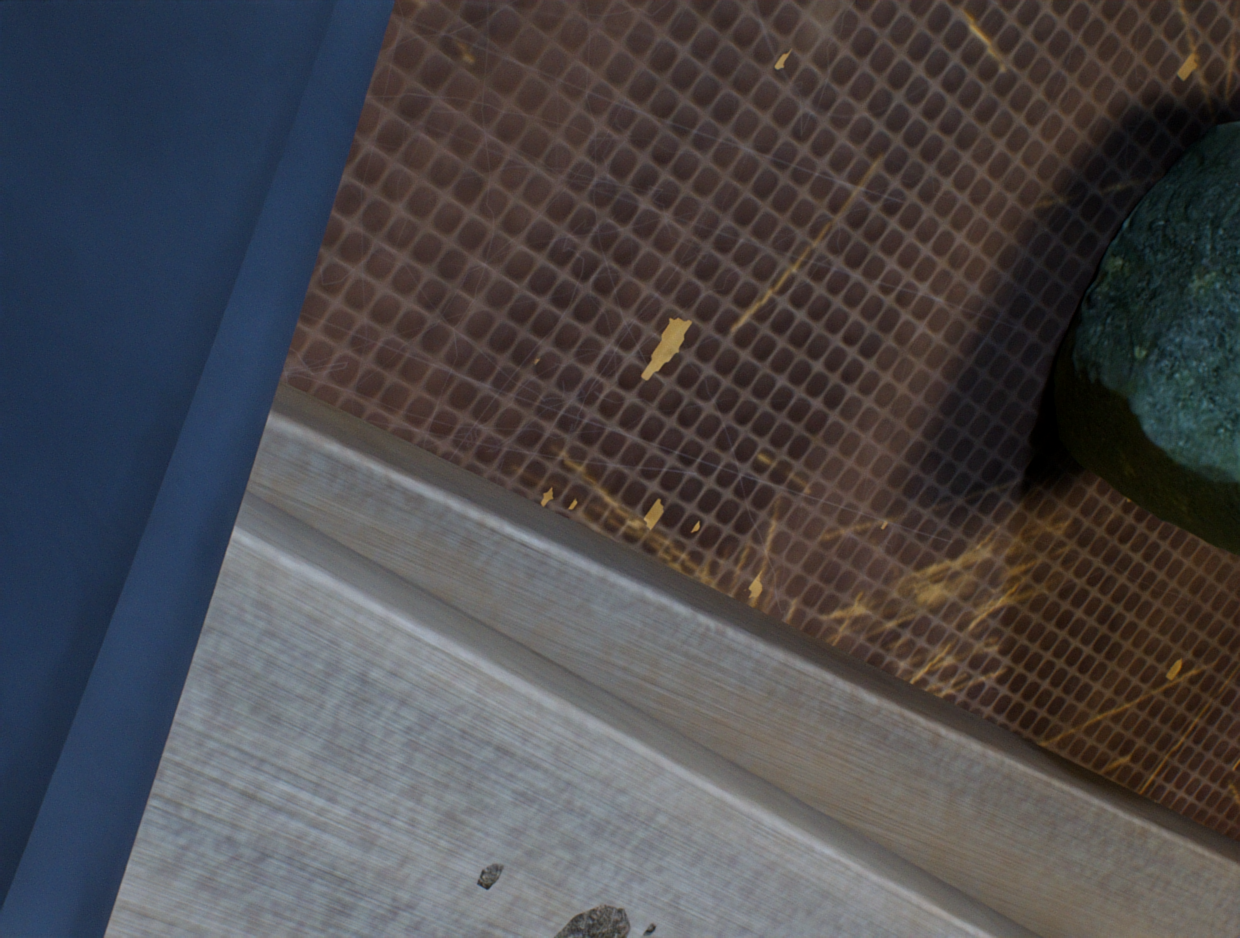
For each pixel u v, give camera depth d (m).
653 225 0.327
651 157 0.321
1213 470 0.361
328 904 0.291
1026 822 0.415
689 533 0.361
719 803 0.326
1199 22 0.372
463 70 0.296
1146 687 0.457
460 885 0.303
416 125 0.296
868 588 0.393
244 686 0.266
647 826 0.320
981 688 0.426
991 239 0.369
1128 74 0.369
